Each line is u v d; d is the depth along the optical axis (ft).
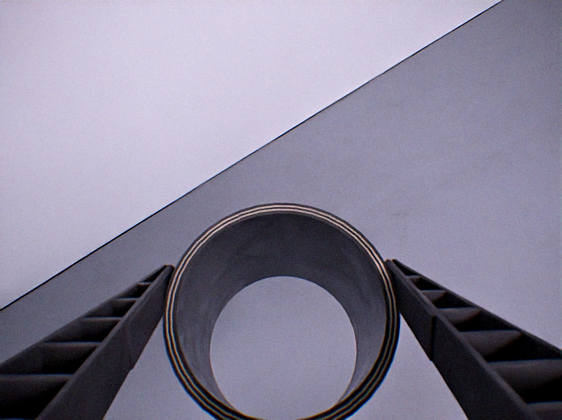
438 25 1.651
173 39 0.939
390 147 1.528
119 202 1.270
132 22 0.845
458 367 0.351
